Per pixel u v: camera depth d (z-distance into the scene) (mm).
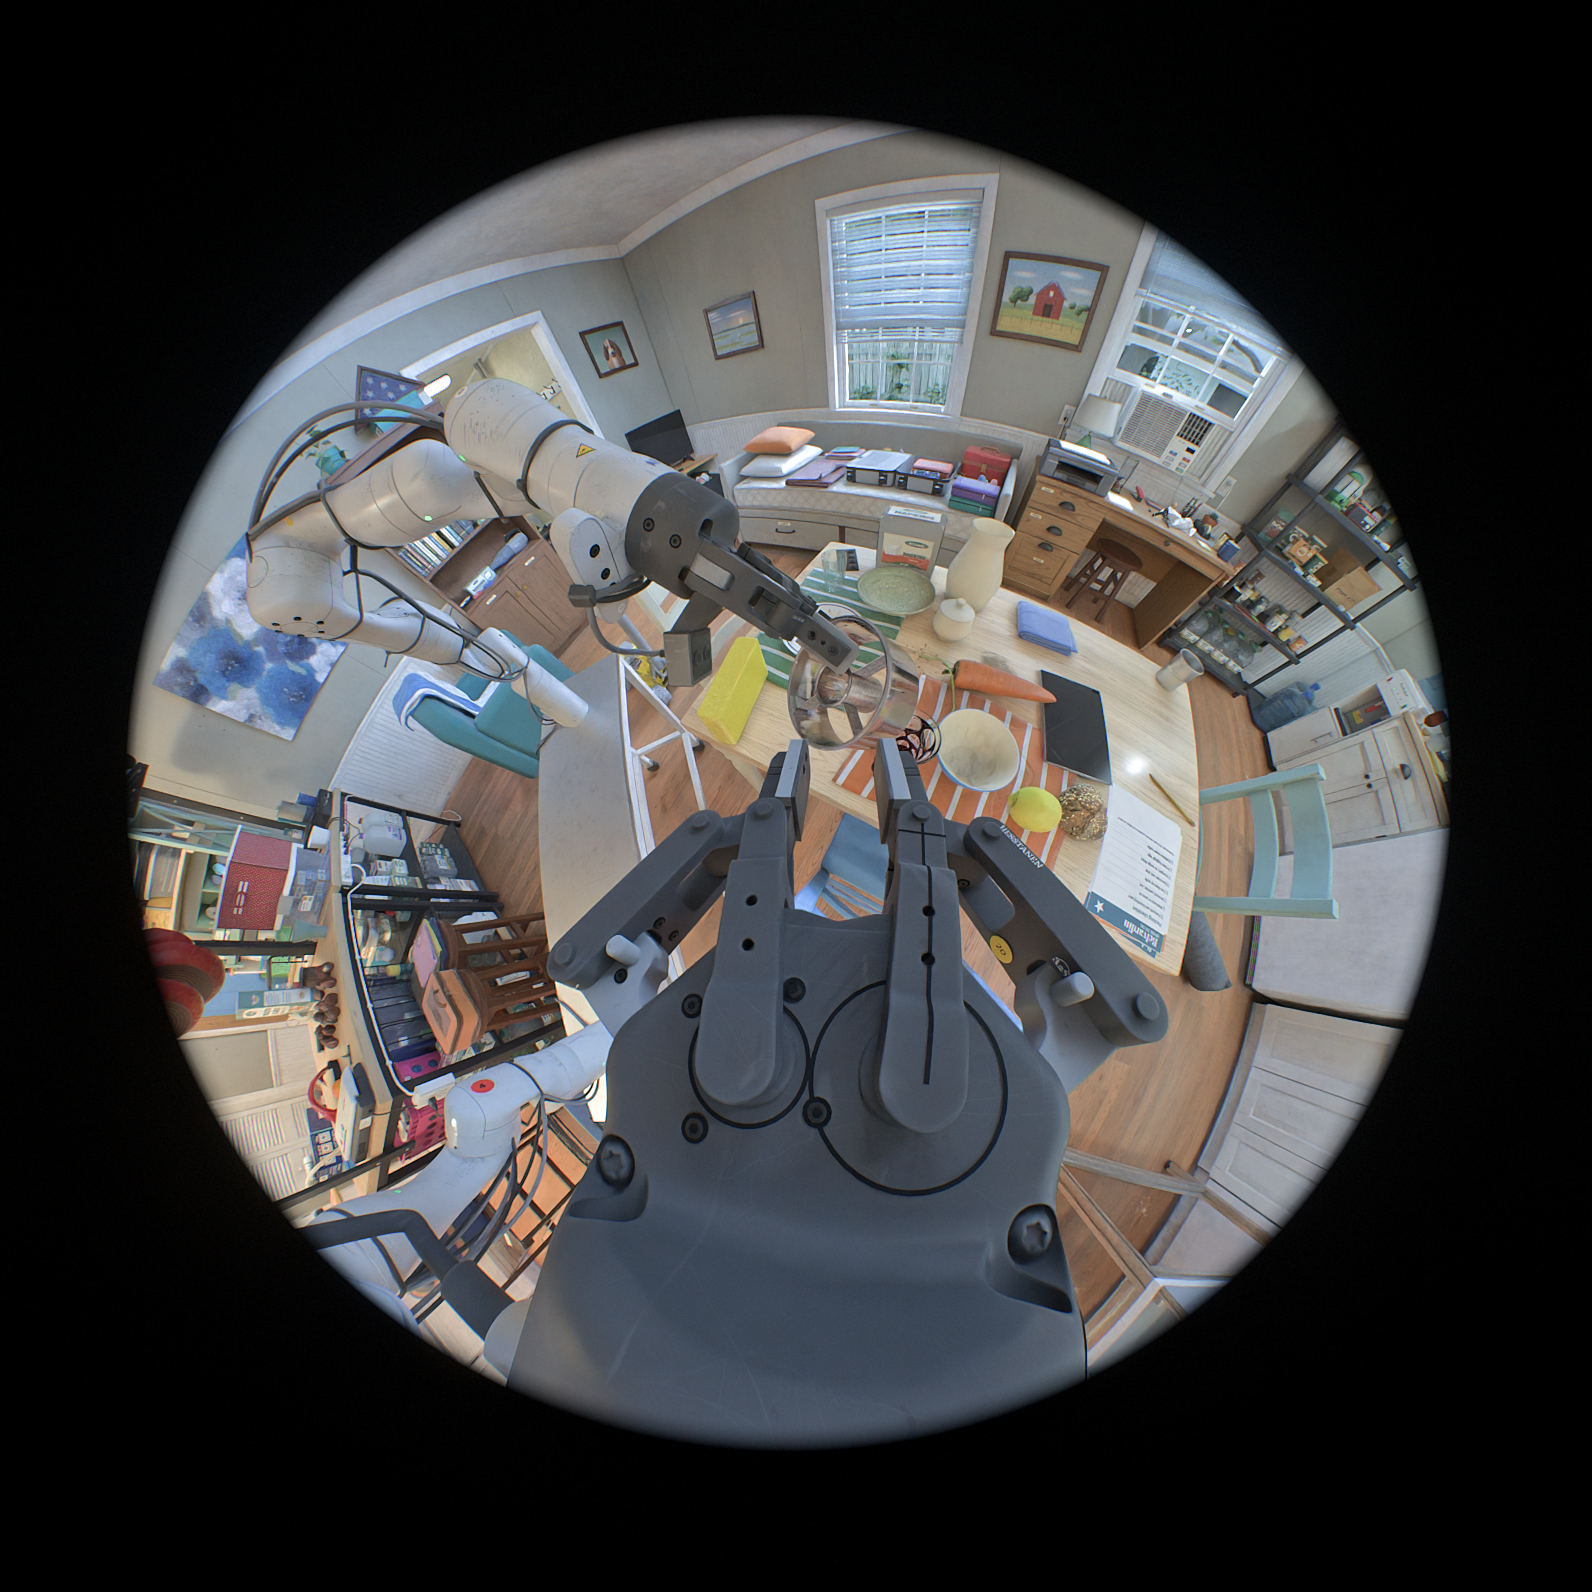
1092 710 459
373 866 883
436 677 1382
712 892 82
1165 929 305
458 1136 124
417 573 892
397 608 201
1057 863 393
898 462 1271
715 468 2158
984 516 1110
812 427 1515
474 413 72
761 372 1260
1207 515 628
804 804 105
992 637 565
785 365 1176
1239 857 756
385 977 676
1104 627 1373
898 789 81
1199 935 628
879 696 198
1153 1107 510
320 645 648
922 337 776
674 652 190
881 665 168
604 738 674
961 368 841
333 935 430
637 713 1626
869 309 722
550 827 611
